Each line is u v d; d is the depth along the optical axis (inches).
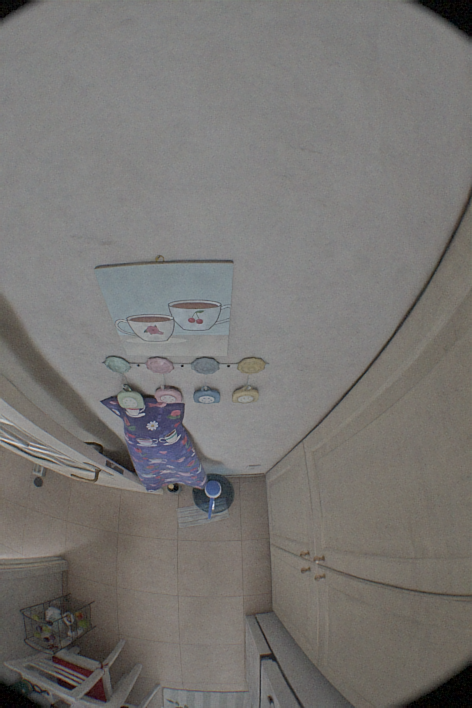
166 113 6.32
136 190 9.00
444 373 11.21
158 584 44.68
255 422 30.54
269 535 55.57
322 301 14.62
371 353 19.23
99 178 8.23
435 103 3.86
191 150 7.76
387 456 16.29
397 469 14.68
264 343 17.88
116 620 34.44
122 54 3.71
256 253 12.00
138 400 22.16
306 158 7.91
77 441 22.60
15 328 15.46
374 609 10.53
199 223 10.60
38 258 11.02
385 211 9.42
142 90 5.32
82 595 37.78
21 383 22.78
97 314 15.01
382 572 12.00
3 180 6.78
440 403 11.36
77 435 37.43
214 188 9.22
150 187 8.97
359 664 6.47
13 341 16.73
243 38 3.59
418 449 12.81
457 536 6.85
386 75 3.76
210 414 28.05
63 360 19.12
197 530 56.29
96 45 2.98
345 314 15.51
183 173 8.58
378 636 7.59
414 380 14.29
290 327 16.54
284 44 3.68
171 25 2.89
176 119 6.58
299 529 33.46
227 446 39.39
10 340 16.60
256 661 19.34
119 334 16.22
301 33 3.08
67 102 4.90
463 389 9.49
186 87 5.45
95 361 19.29
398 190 8.33
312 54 3.88
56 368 20.15
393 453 15.59
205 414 28.03
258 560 50.76
